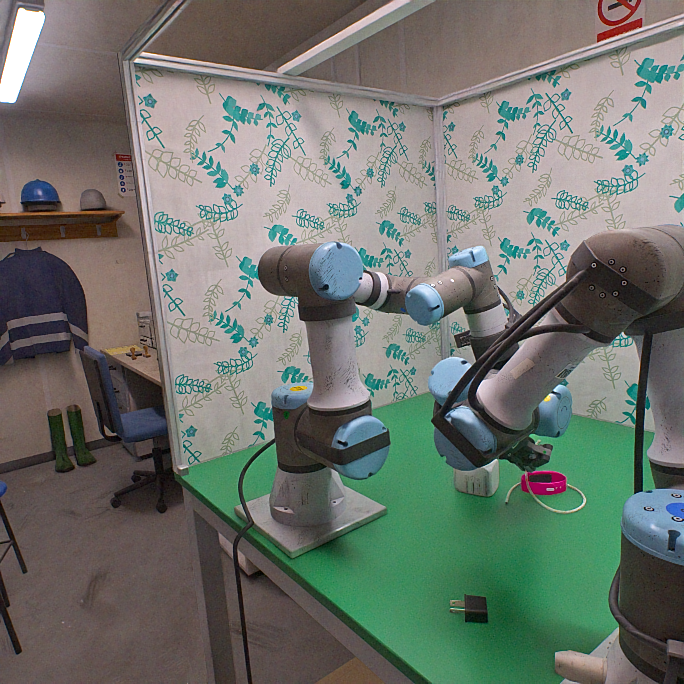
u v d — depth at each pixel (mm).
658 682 411
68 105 3251
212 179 1098
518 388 502
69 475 3472
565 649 571
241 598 820
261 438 1234
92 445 3896
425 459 1086
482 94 1344
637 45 1049
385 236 1398
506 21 1643
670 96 1018
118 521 2817
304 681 1696
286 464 842
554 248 1258
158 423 2921
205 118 1076
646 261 401
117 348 3800
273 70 2755
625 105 1084
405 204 1429
